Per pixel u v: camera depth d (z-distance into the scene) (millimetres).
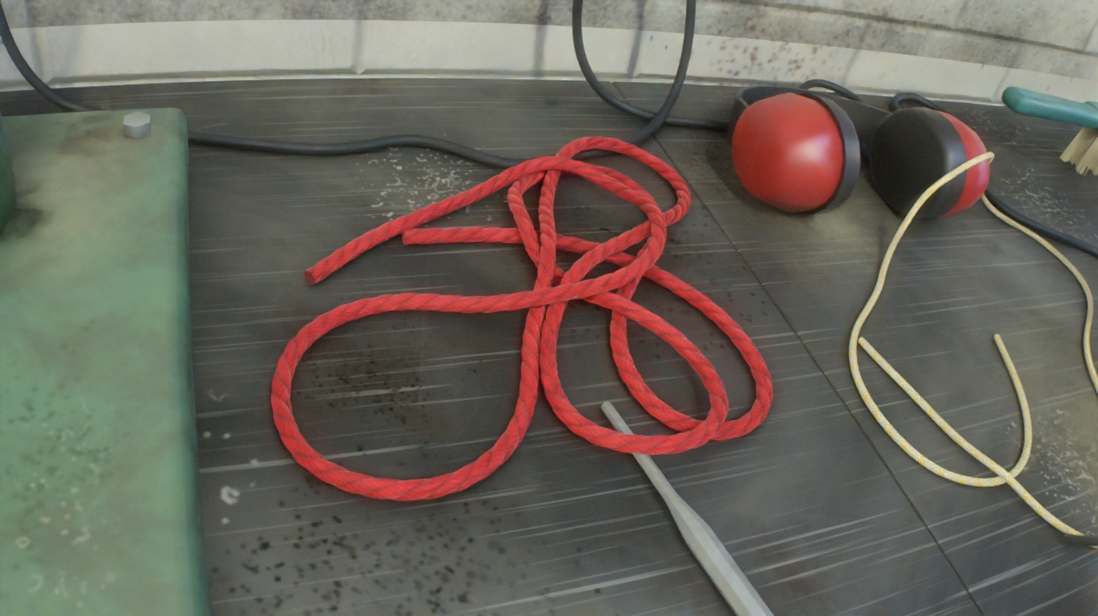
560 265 461
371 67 606
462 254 452
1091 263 597
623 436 358
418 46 607
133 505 259
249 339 377
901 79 782
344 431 350
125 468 269
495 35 621
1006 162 699
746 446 387
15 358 291
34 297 316
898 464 396
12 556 235
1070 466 418
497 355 401
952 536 367
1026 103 632
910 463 398
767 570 337
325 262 414
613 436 359
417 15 589
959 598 341
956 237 576
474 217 478
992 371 467
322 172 483
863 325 475
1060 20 792
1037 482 404
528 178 502
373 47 596
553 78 663
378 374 377
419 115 551
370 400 365
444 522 327
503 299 411
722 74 712
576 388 395
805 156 494
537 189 512
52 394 284
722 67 707
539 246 450
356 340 390
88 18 508
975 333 492
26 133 395
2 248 332
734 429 384
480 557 318
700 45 684
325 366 375
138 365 303
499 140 546
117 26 519
